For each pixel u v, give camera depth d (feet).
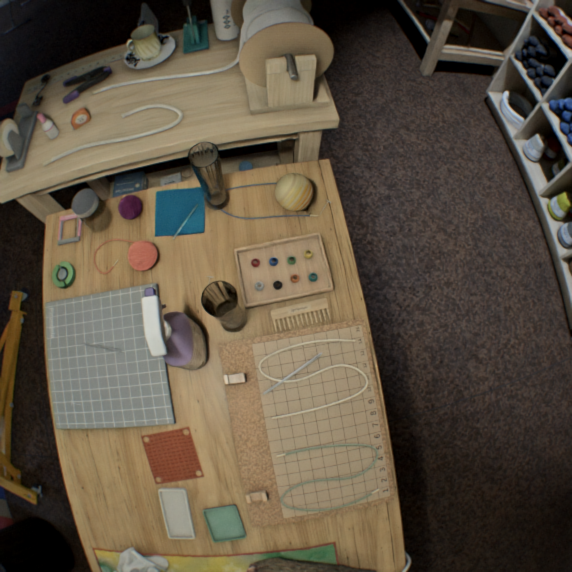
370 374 2.530
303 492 2.308
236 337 2.654
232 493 2.350
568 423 4.603
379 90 6.246
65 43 6.949
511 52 4.783
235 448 2.442
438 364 4.953
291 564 2.018
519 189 5.730
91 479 2.339
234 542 2.237
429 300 5.200
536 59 4.374
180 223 2.880
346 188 5.666
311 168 3.013
